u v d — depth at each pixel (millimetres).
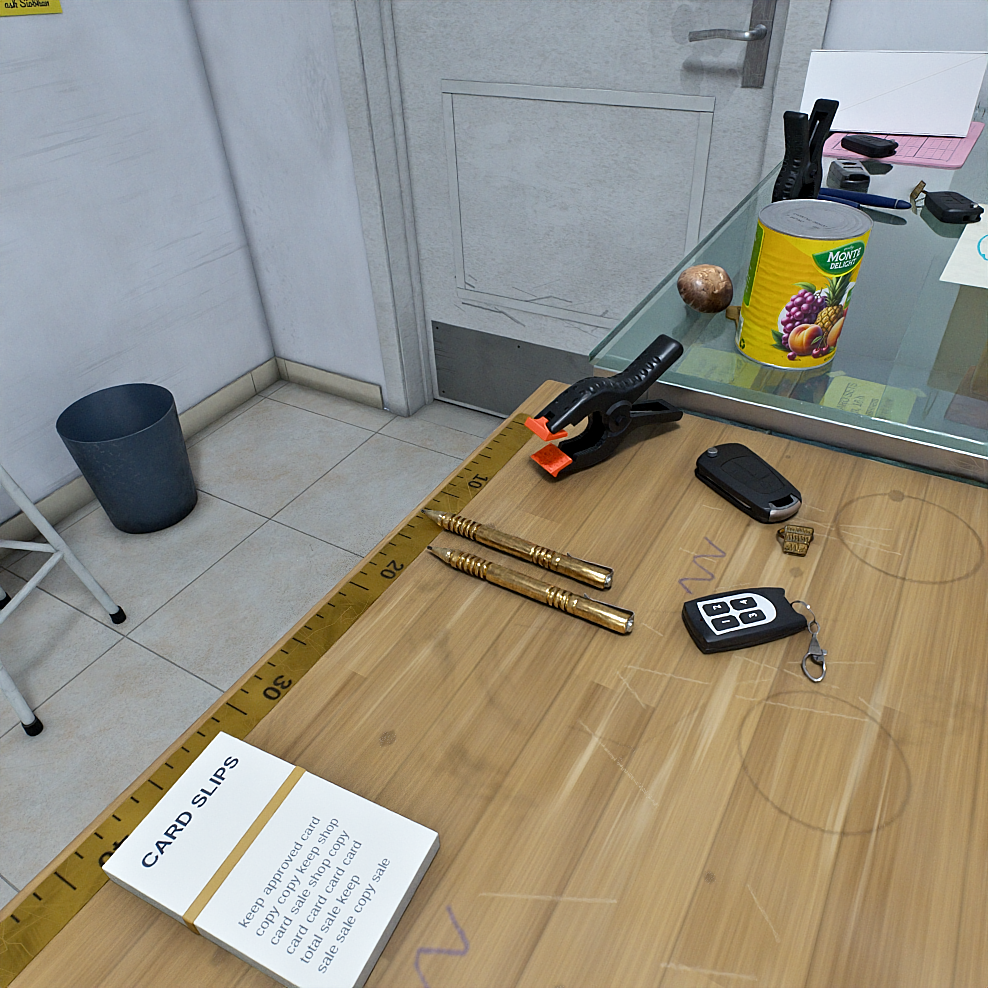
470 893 312
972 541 461
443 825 335
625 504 504
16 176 1679
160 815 332
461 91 1772
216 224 2166
